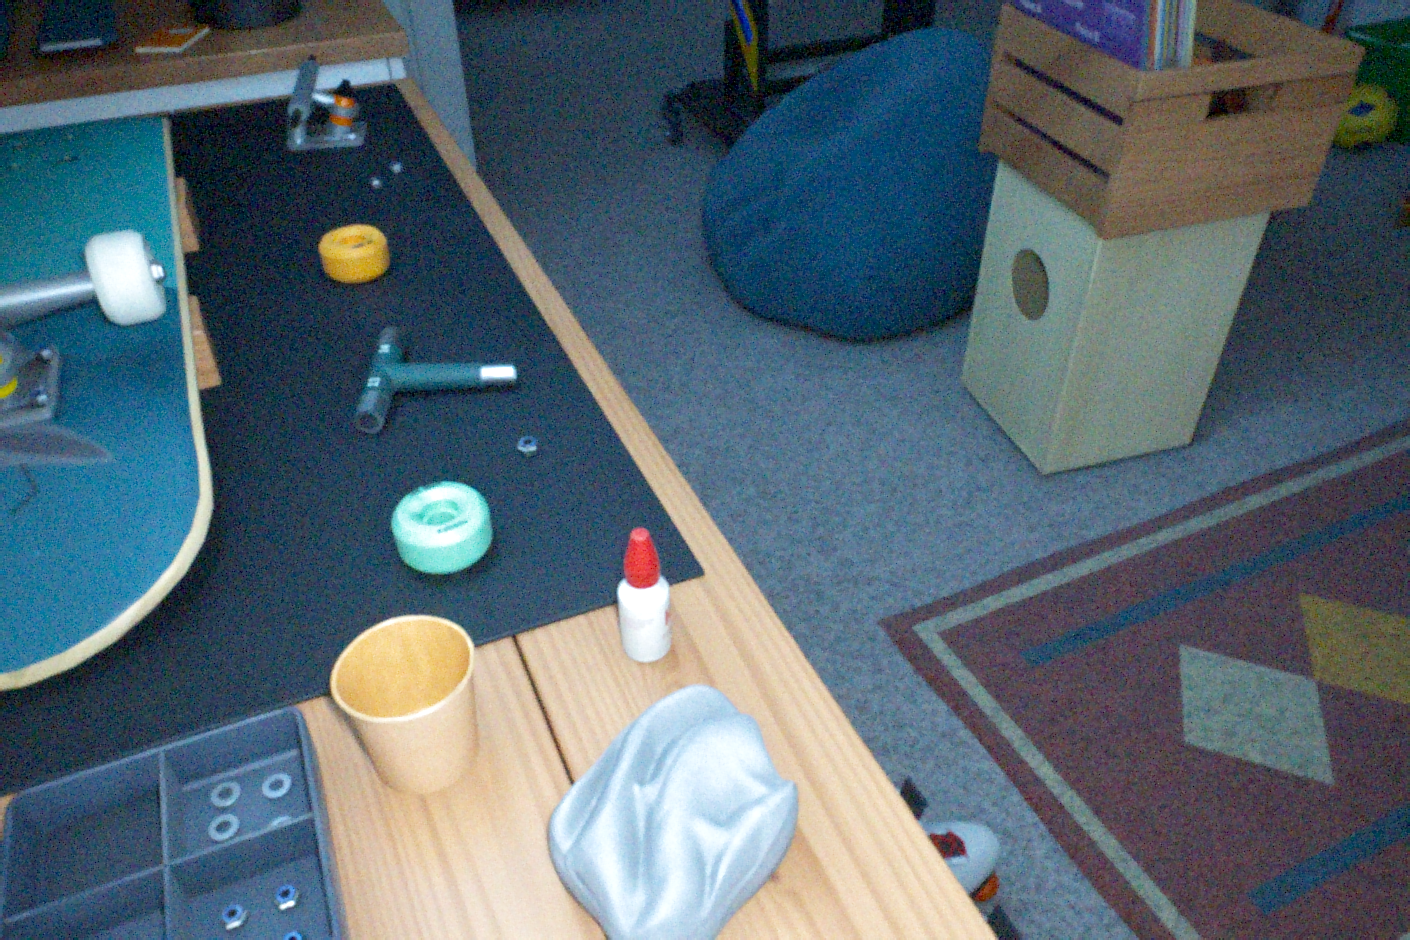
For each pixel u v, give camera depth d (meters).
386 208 0.978
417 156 1.076
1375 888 1.205
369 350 0.782
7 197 0.850
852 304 2.031
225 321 0.817
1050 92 1.529
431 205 0.982
